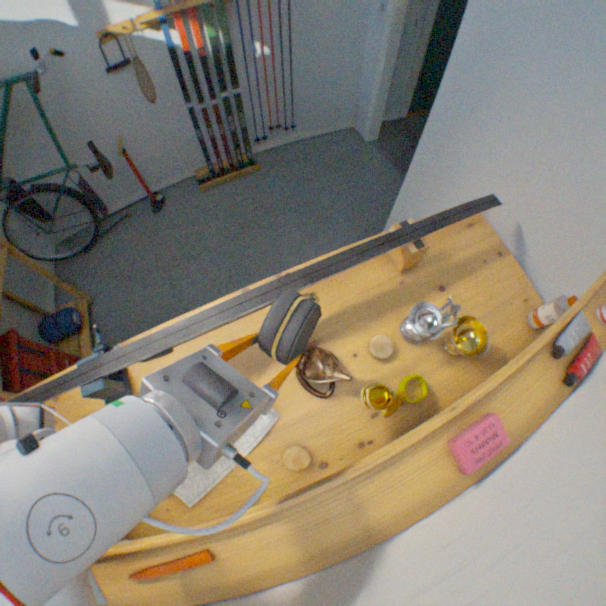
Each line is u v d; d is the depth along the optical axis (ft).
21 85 2.546
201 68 4.258
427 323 1.926
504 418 0.918
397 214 4.474
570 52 0.982
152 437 0.486
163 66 3.863
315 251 5.700
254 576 0.726
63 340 4.711
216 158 5.997
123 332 5.089
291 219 6.010
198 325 1.765
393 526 0.794
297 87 5.549
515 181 2.156
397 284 2.246
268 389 0.897
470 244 2.401
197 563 0.719
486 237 2.436
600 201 1.391
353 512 0.821
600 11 0.603
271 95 5.508
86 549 0.276
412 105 7.484
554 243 2.006
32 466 0.293
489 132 2.154
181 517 1.593
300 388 1.955
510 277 2.271
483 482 0.808
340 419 1.870
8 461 0.281
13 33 1.759
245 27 3.805
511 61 1.484
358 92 6.218
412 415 1.865
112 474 0.380
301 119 6.480
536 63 1.293
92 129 4.192
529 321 2.093
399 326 2.115
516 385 0.964
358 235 5.844
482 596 0.334
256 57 4.501
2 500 0.213
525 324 2.097
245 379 0.868
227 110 5.015
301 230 5.897
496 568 0.392
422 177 3.471
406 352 2.038
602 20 0.631
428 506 0.814
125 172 5.529
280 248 5.734
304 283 1.861
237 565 0.742
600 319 1.043
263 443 1.813
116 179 5.549
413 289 2.229
